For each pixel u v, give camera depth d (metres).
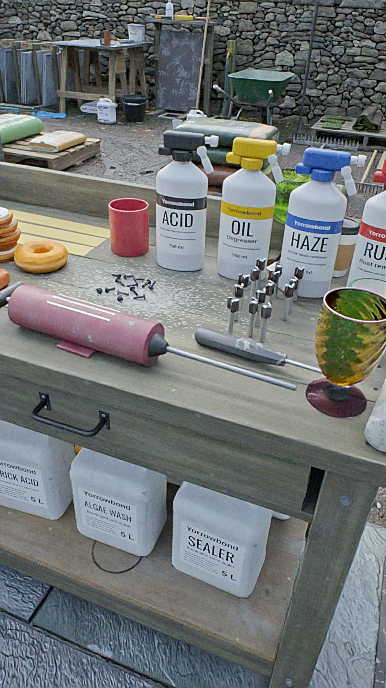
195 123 3.590
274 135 3.574
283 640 0.929
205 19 6.157
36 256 0.962
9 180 1.285
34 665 1.144
